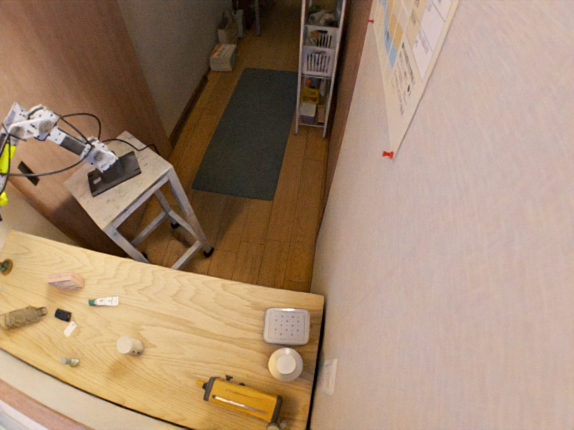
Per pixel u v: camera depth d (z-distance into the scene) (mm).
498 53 130
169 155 2161
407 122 298
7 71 725
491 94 141
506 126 127
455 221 178
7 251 854
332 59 1657
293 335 672
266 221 1876
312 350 721
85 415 475
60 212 1139
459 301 156
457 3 175
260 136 2235
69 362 652
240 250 1781
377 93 479
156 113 1847
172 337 737
